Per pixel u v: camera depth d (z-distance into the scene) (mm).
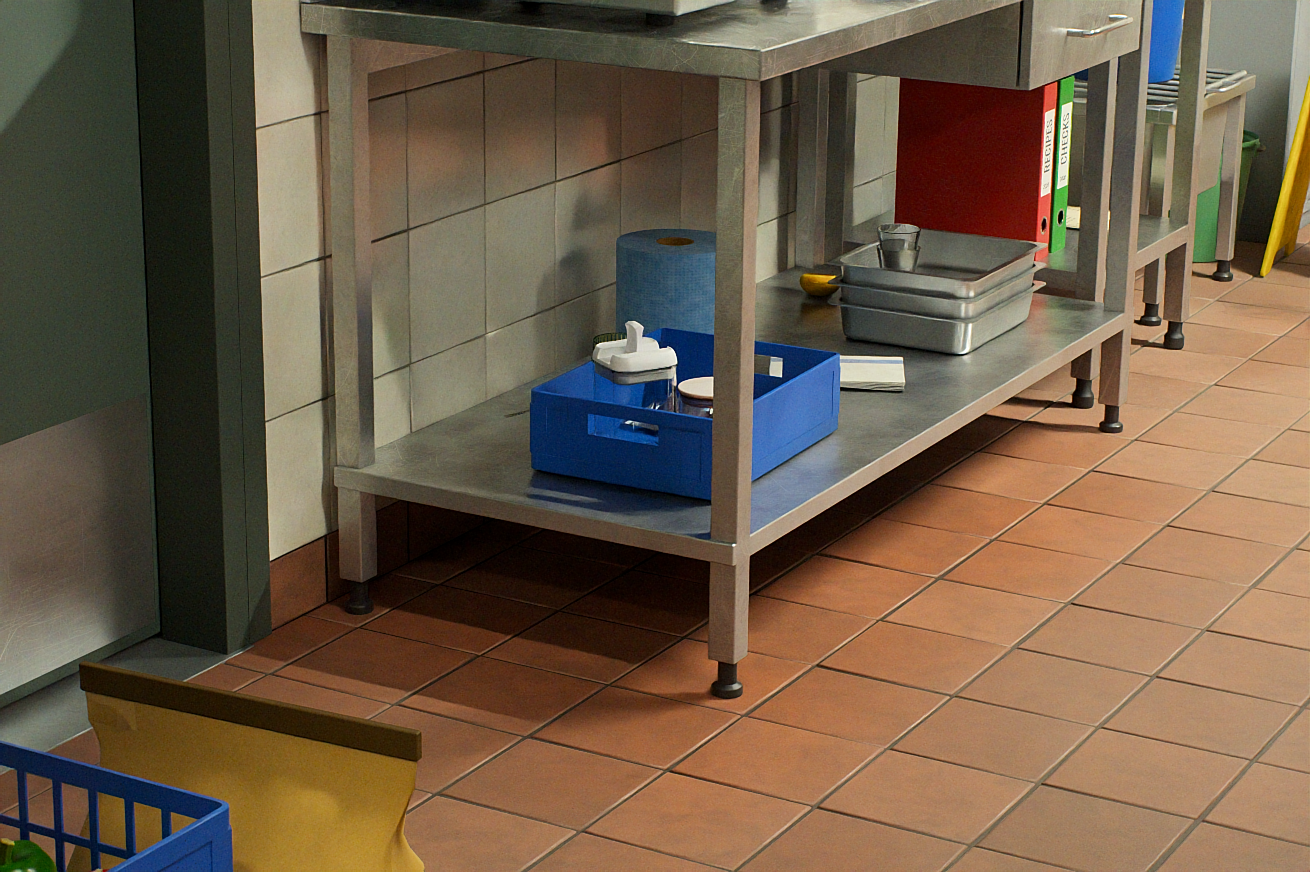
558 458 3866
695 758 3499
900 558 4228
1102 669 3807
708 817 3333
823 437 4050
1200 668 3814
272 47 3692
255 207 3710
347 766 2312
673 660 3819
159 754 2394
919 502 4492
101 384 3674
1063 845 3273
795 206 5132
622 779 3436
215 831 2169
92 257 3619
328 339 3907
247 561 3818
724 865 3211
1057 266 4988
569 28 3539
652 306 4336
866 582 4128
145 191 3678
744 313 3533
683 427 3759
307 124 3786
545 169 4343
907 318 4526
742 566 3642
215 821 2167
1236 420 4958
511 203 4272
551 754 3507
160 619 3862
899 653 3852
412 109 4000
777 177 5050
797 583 4121
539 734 3568
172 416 3754
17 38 3435
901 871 3201
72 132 3548
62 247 3566
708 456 3752
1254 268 6066
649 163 4629
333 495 3977
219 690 2356
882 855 3241
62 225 3559
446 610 3993
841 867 3210
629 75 4525
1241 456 4751
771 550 4257
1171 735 3590
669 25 3571
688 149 4739
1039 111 4940
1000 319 4600
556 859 3219
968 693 3718
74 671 3718
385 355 4036
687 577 4137
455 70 4080
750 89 3452
